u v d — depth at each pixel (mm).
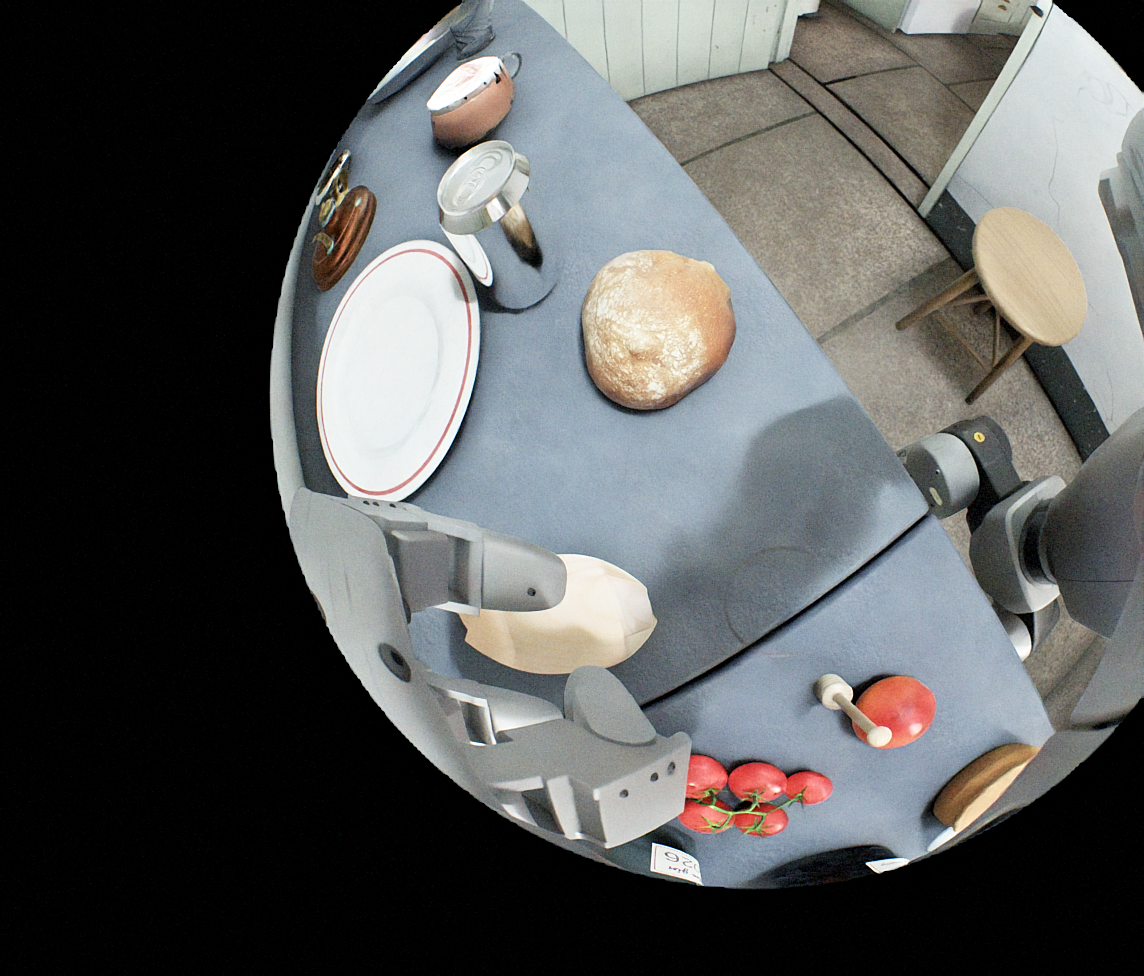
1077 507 303
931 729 283
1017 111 853
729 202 1369
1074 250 965
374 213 342
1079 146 749
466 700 101
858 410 341
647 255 304
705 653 289
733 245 363
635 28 1114
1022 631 456
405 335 313
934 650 301
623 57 1223
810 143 1467
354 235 311
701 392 333
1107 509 262
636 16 1061
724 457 323
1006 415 1294
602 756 63
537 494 303
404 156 366
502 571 119
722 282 317
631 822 55
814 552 313
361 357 303
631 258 296
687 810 224
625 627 285
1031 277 876
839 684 267
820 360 347
